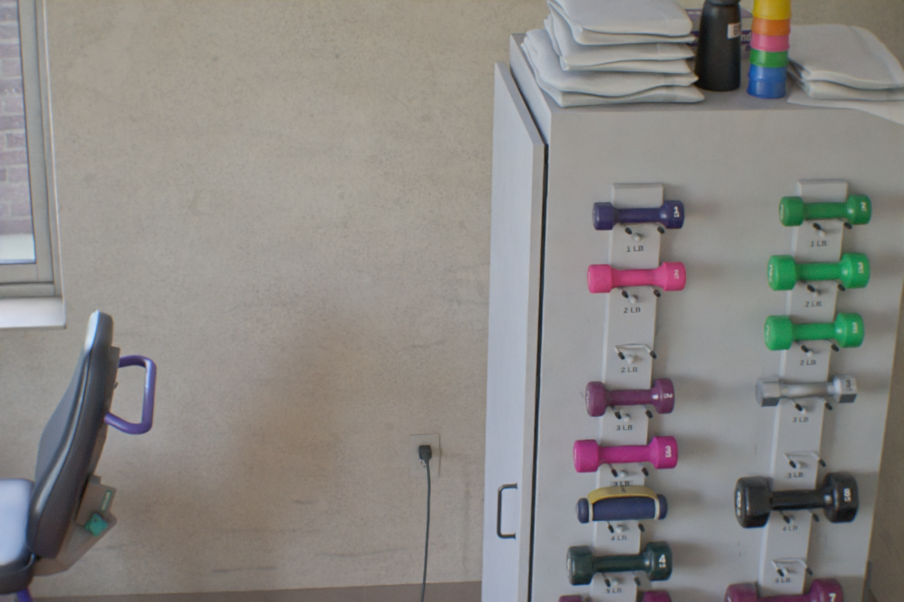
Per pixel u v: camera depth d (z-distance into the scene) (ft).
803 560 10.717
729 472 10.510
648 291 9.903
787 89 9.997
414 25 12.779
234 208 13.166
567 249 9.842
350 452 14.055
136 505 14.033
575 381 10.162
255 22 12.641
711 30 9.816
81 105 12.732
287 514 14.210
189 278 13.340
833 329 10.027
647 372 10.098
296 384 13.775
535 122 10.070
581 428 10.285
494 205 11.177
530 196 9.719
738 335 10.164
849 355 10.296
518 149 10.101
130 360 12.217
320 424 13.931
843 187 9.789
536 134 9.746
